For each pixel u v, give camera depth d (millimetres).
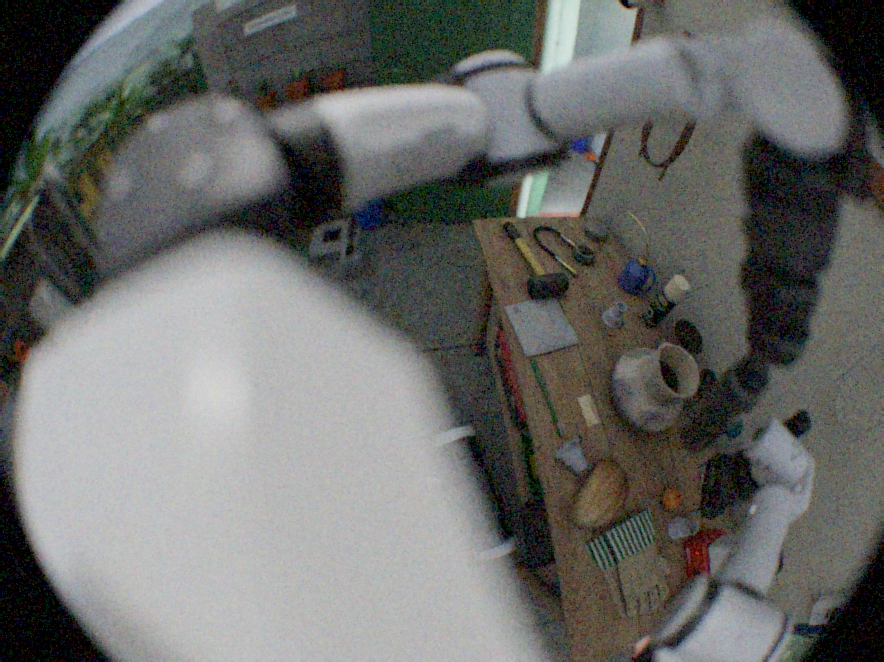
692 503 455
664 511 457
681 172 538
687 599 107
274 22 735
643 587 356
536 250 828
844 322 167
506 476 1269
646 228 751
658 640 93
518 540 1002
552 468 527
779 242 95
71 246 969
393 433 64
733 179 381
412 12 816
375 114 146
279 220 109
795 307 105
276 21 735
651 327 687
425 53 1048
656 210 684
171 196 69
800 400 282
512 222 894
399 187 200
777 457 177
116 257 54
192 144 75
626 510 470
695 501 456
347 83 1288
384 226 2144
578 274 784
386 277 1871
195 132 76
